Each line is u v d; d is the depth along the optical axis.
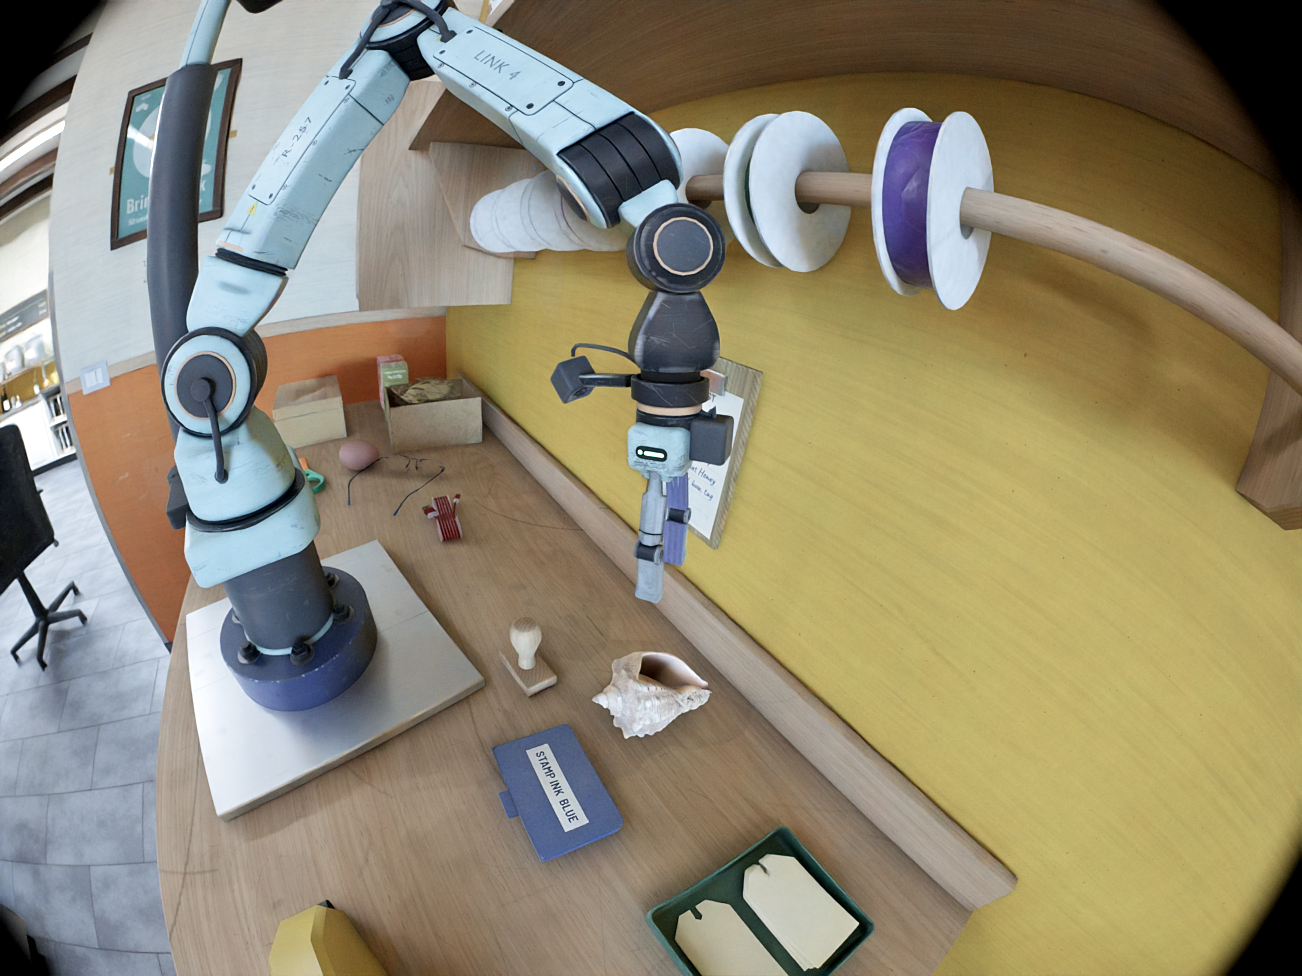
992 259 0.178
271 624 0.297
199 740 0.259
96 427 0.655
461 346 1.135
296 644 0.313
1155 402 0.118
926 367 0.238
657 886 0.262
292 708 0.309
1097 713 0.162
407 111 0.460
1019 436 0.197
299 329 0.988
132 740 0.753
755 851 0.288
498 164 0.526
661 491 0.262
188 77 0.093
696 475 0.441
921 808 0.266
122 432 0.732
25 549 0.616
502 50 0.149
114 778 0.606
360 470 0.735
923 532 0.266
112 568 1.311
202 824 0.198
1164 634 0.125
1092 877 0.136
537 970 0.195
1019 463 0.201
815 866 0.264
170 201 0.156
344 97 0.152
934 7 0.080
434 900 0.225
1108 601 0.159
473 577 0.538
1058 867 0.165
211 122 0.468
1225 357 0.070
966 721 0.249
